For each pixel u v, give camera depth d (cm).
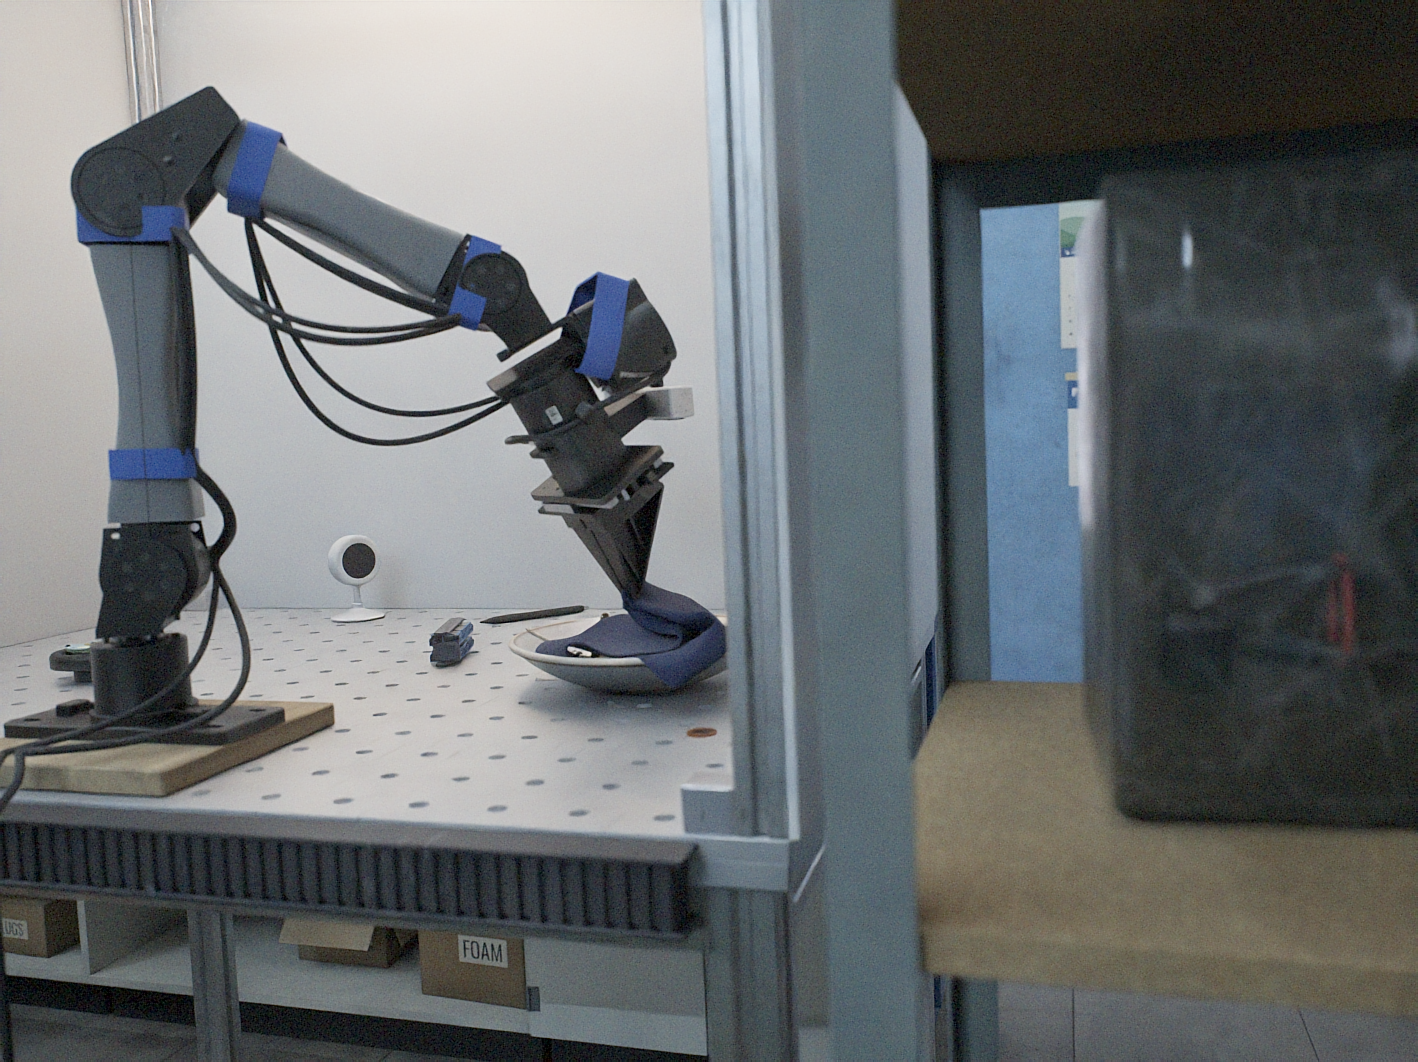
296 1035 226.5
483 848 64.9
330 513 160.0
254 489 162.9
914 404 118.1
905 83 56.0
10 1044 71.4
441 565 156.2
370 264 87.2
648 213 144.4
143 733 82.6
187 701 86.8
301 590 162.3
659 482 97.1
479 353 152.0
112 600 82.5
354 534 159.3
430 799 73.2
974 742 61.6
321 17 153.8
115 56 157.1
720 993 66.3
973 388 75.0
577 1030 202.0
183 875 70.5
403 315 154.5
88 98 152.6
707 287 143.2
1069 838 47.0
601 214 146.0
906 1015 38.9
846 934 39.2
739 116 61.3
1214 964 36.7
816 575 38.4
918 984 38.7
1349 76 57.8
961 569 76.2
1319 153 68.5
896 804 38.4
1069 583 326.1
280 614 157.4
